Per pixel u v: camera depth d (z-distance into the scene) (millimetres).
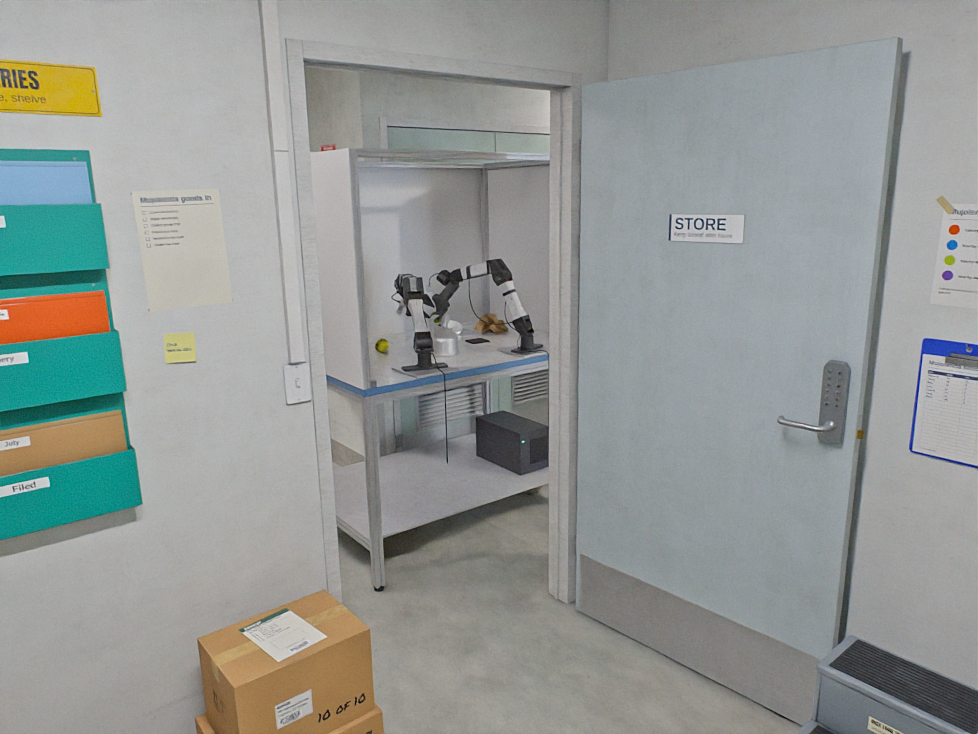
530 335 3532
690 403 2401
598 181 2518
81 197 1678
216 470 2003
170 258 1831
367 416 2954
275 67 1887
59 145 1644
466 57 2270
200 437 1959
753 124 2085
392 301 4036
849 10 1969
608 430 2679
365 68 2114
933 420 1958
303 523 2200
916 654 2102
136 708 1980
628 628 2775
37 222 1599
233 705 1785
